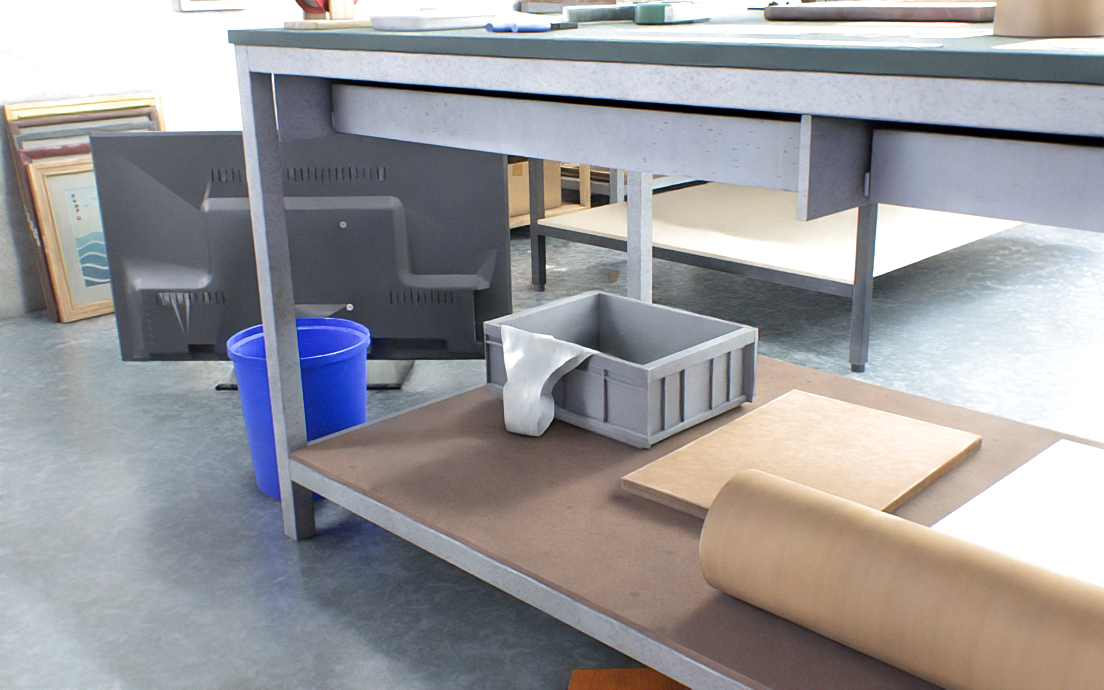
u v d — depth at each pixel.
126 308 2.694
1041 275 3.536
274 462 2.061
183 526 1.997
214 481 2.177
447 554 1.613
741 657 1.288
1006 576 1.148
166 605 1.742
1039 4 1.050
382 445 1.900
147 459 2.285
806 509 1.304
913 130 1.178
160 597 1.765
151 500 2.101
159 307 2.667
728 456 1.777
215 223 2.598
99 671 1.577
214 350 2.718
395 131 1.684
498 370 2.078
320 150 2.558
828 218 3.329
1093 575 1.360
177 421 2.483
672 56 1.116
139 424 2.470
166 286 2.654
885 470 1.716
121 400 2.617
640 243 2.428
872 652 1.234
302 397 1.880
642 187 2.393
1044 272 3.570
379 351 2.701
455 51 1.343
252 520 2.014
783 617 1.327
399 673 1.558
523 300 3.373
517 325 2.098
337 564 1.855
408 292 2.629
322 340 2.219
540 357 1.939
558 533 1.585
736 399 2.017
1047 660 1.080
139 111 3.410
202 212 2.605
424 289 2.626
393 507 1.690
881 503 1.609
